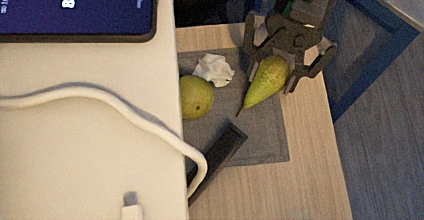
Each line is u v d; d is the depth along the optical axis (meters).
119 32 0.288
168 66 0.292
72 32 0.287
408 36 0.785
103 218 0.255
